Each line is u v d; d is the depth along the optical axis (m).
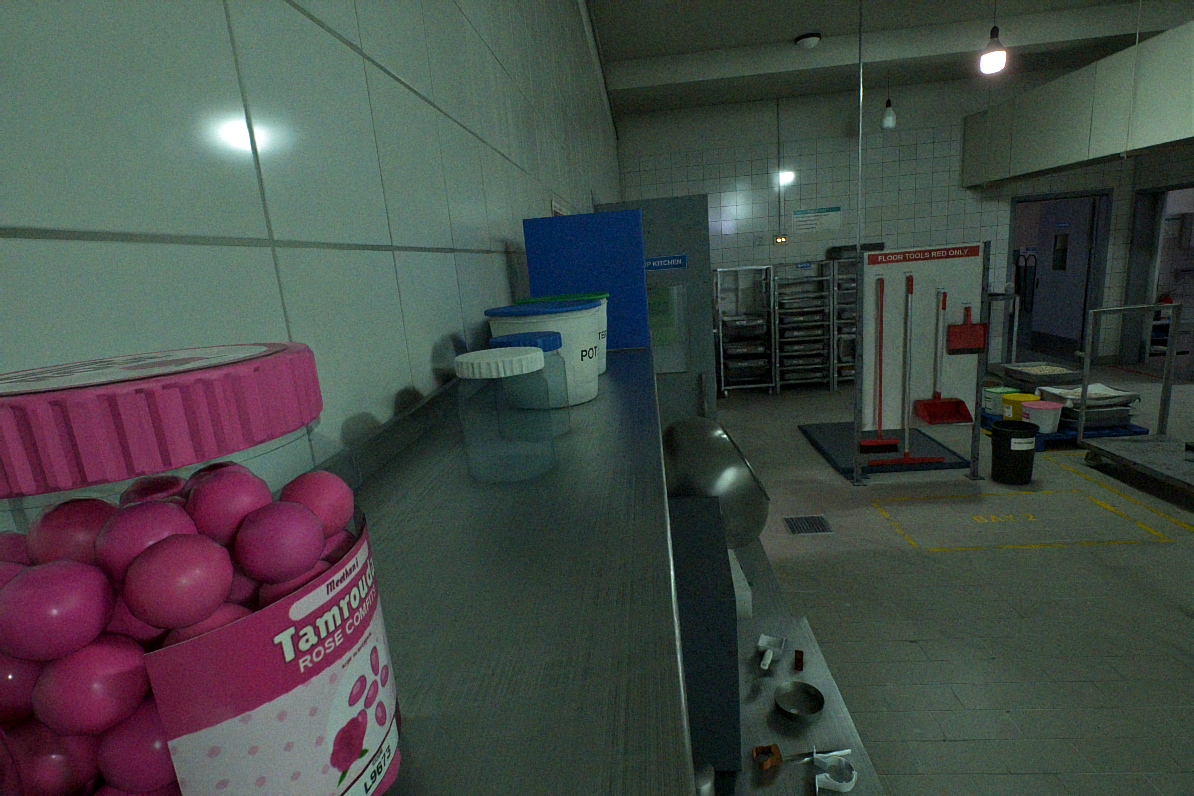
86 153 0.274
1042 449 5.043
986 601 3.086
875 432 5.775
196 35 0.348
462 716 0.219
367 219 0.550
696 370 3.330
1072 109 5.547
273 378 0.137
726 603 1.039
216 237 0.356
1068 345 8.258
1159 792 1.989
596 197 3.381
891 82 7.165
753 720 1.242
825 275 7.844
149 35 0.314
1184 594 3.010
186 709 0.122
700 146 7.662
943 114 7.387
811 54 5.426
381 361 0.559
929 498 4.340
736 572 1.782
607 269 1.035
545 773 0.192
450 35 0.841
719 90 6.873
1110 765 2.102
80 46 0.274
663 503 0.393
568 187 2.118
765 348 7.640
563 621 0.272
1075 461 4.787
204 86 0.352
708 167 7.708
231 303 0.363
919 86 7.338
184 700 0.122
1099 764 2.109
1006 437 4.390
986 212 7.596
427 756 0.202
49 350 0.251
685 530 1.305
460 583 0.313
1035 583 3.205
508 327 0.657
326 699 0.144
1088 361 4.529
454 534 0.373
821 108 7.468
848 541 3.821
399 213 0.624
